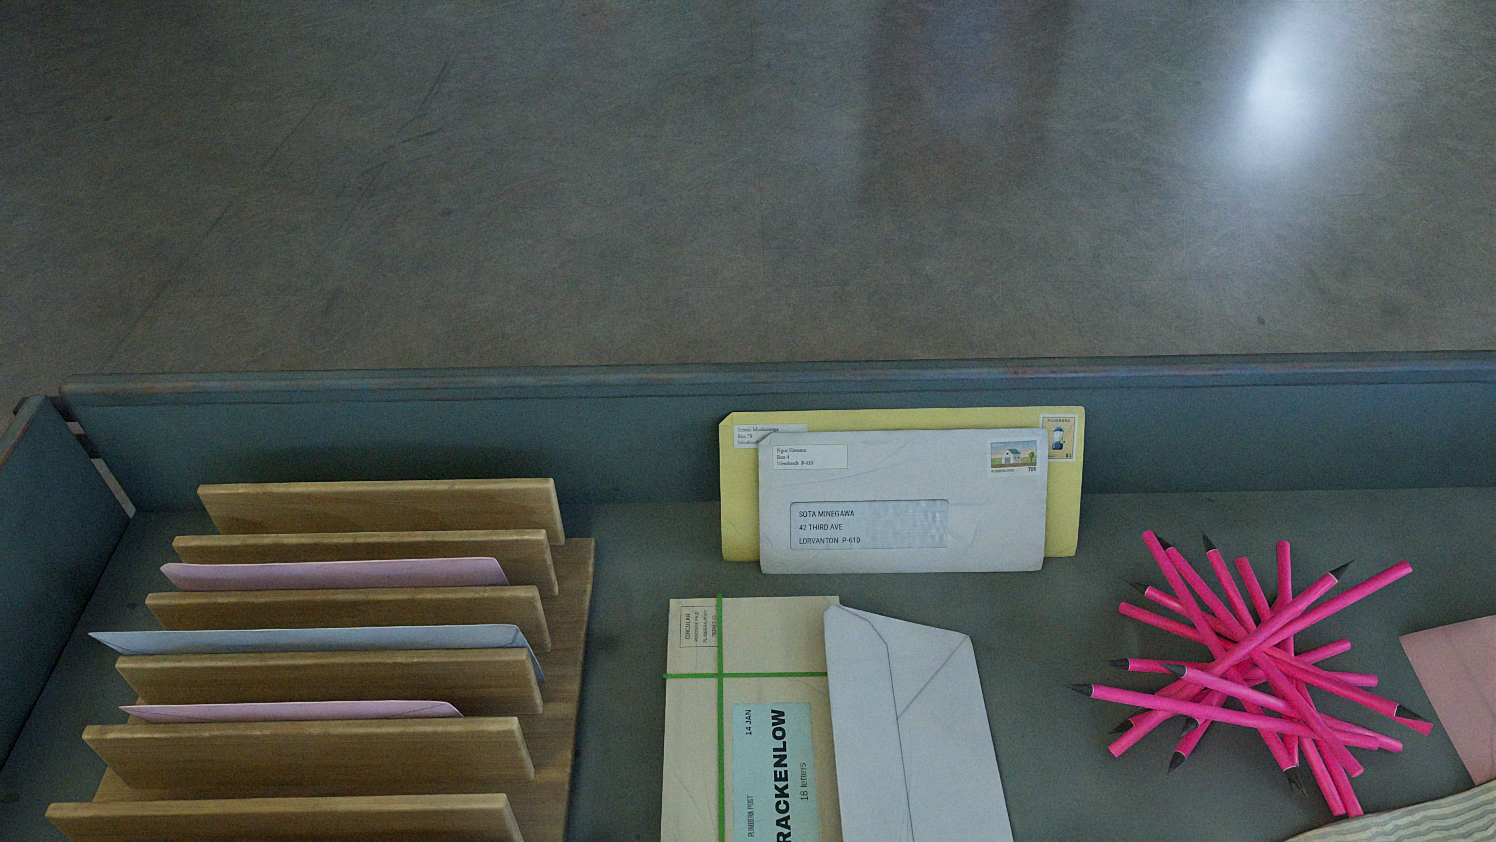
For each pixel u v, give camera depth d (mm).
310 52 2874
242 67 2812
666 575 691
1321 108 2620
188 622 606
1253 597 641
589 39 2921
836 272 2146
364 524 676
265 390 650
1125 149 2485
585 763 597
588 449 696
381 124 2590
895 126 2568
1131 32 2933
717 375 652
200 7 3088
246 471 705
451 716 542
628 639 656
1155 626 661
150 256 2200
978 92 2689
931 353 1965
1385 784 585
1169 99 2657
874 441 671
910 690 604
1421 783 586
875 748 566
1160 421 688
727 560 699
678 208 2317
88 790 587
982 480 676
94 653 651
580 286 2118
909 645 628
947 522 681
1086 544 708
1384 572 592
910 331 2011
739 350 1974
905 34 2932
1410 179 2384
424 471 709
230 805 506
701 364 659
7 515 608
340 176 2419
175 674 569
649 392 658
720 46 2886
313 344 1994
